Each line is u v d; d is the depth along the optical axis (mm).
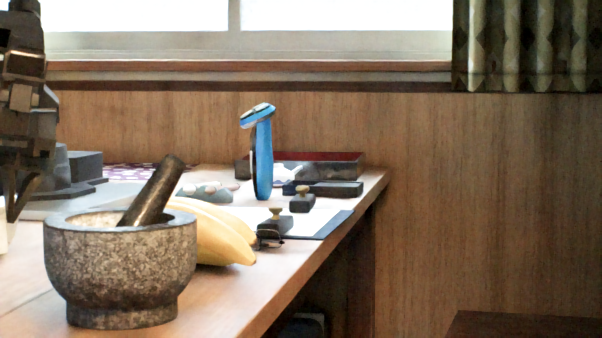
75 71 2582
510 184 2431
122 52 2652
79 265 1061
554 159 2409
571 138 2398
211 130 2538
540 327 2269
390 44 2529
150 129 2563
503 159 2428
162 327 1094
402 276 2496
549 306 2445
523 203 2431
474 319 2334
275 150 2516
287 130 2506
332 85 2476
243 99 2516
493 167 2434
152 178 1159
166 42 2658
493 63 2391
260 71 2485
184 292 1245
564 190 2412
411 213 2477
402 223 2483
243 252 1289
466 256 2466
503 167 2430
